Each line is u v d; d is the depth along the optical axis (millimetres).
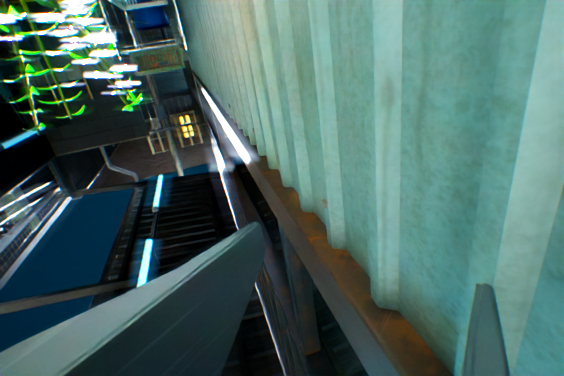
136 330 70
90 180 5787
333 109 267
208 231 3870
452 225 165
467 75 132
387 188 206
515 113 104
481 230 132
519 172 110
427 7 143
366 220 265
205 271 83
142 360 72
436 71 148
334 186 301
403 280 230
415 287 217
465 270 164
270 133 541
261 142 639
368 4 166
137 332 70
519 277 128
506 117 108
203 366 88
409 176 190
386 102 182
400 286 237
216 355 92
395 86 177
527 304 132
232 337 96
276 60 397
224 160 2776
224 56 808
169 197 4822
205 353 88
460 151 147
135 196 5062
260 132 629
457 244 165
